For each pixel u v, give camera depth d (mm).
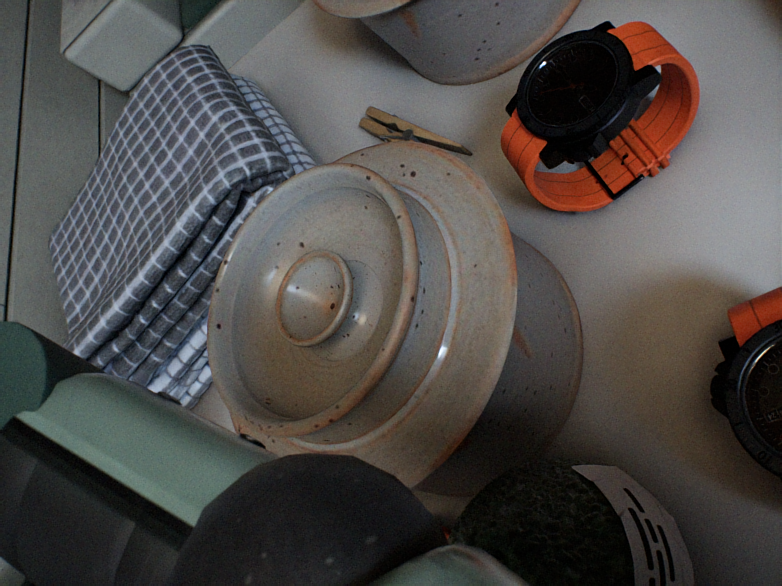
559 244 296
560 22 326
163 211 363
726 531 227
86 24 540
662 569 187
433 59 339
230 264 261
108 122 638
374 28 333
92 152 603
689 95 253
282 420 223
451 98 359
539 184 272
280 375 255
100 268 401
